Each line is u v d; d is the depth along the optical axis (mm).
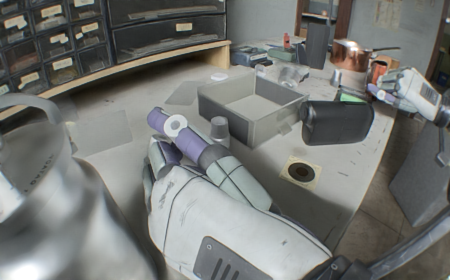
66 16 286
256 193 106
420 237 58
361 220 993
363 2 1819
